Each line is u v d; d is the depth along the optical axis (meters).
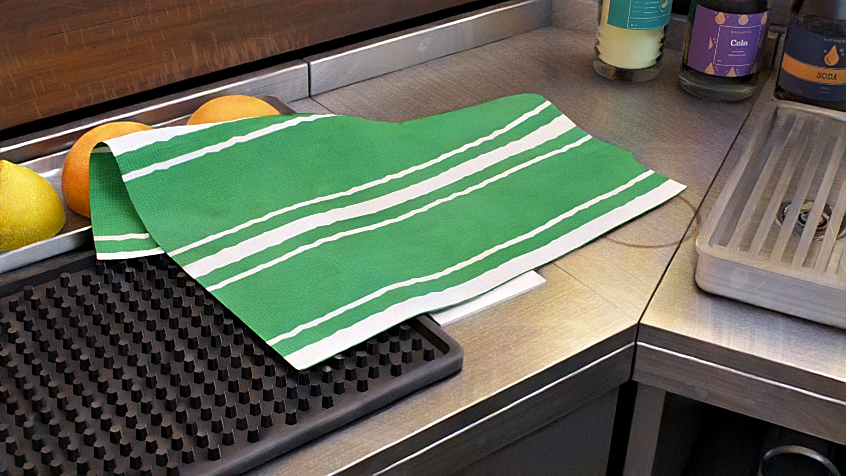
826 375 0.621
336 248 0.687
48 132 0.763
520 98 0.850
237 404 0.585
